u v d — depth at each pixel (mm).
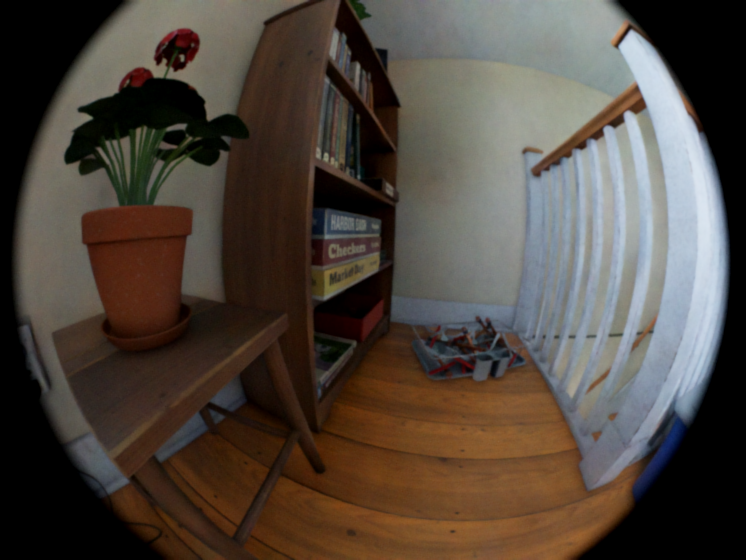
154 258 144
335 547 163
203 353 162
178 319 192
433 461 390
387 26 897
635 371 745
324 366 593
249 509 132
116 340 109
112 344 113
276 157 411
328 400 548
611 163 320
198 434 356
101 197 184
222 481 254
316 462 338
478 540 146
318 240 434
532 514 158
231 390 515
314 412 466
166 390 100
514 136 985
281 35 376
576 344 495
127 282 120
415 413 576
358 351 789
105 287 105
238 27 327
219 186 480
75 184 116
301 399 472
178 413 94
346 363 705
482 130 1042
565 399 470
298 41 364
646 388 133
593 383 878
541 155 948
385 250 1105
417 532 199
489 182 1079
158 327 155
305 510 244
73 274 135
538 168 855
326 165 453
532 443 367
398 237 1277
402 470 371
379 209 1125
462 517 216
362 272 654
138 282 130
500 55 857
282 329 277
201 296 458
